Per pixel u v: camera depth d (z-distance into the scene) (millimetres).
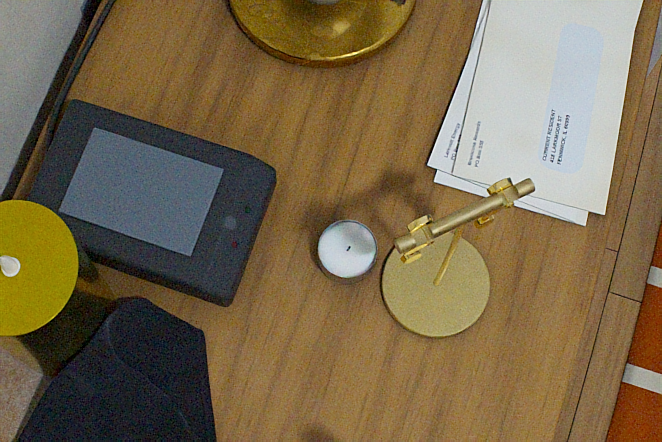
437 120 725
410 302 682
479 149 712
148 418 656
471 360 676
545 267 695
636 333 1493
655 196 1560
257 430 662
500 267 695
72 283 559
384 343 679
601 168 709
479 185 708
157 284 689
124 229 662
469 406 667
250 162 679
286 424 663
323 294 688
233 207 670
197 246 662
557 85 728
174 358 672
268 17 730
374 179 712
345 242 686
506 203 560
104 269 692
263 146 719
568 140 715
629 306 1509
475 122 718
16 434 658
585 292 690
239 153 681
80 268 567
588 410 1464
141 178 672
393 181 712
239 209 672
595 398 1469
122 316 661
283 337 680
